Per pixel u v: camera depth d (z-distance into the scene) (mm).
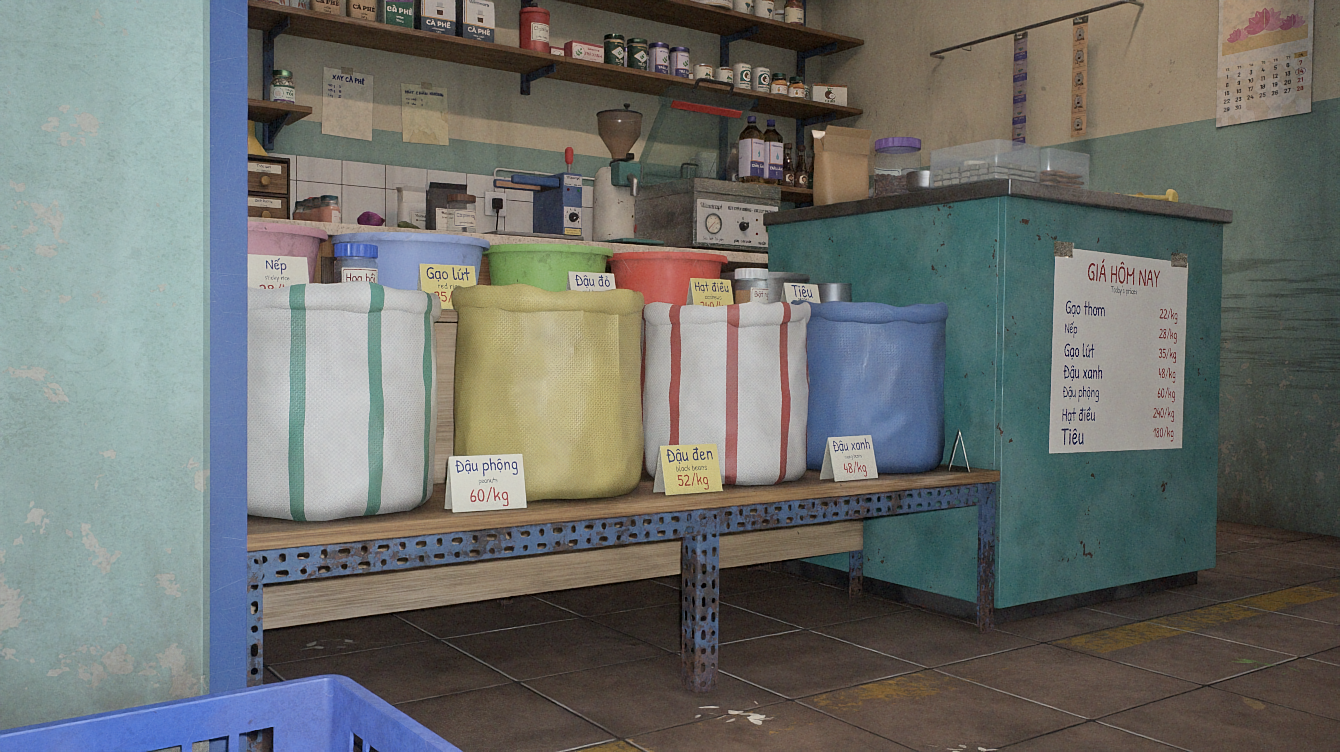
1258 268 3385
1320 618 2224
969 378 2148
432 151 3922
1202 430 2477
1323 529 3237
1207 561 2502
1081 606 2291
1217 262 2494
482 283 3421
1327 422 3227
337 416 1400
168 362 1043
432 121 3916
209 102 1065
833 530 2311
